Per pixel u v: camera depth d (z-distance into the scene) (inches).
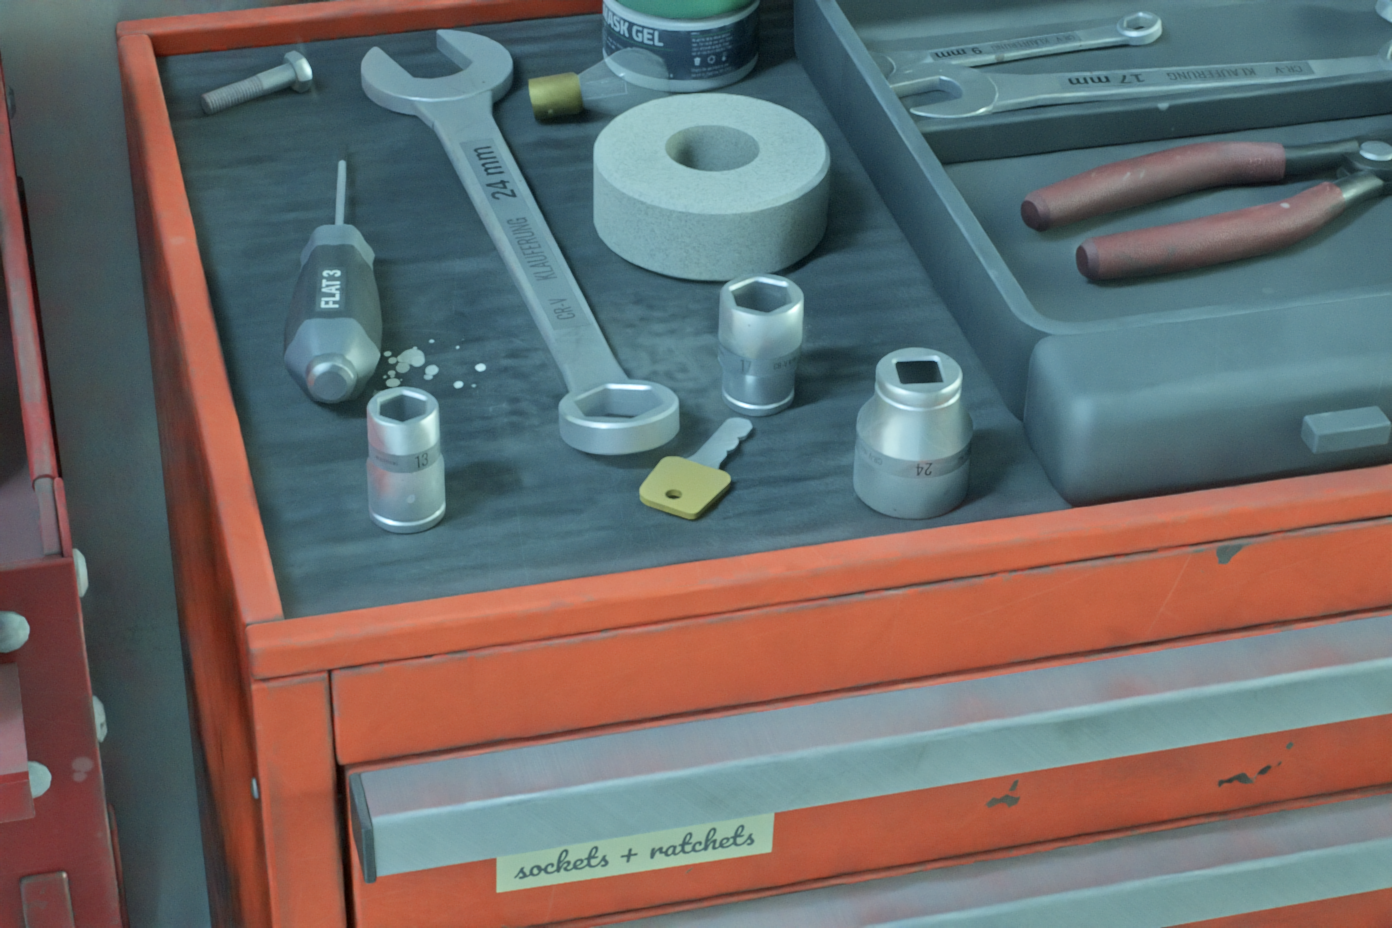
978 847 35.91
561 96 41.07
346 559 33.25
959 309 36.86
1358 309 34.86
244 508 33.28
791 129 39.06
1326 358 33.99
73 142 45.30
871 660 33.65
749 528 33.89
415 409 33.37
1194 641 34.86
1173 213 39.36
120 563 50.13
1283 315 34.71
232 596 32.85
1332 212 38.78
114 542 49.84
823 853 35.28
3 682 29.68
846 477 34.70
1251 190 39.90
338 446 34.98
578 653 32.47
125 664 51.41
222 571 33.98
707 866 34.91
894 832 35.38
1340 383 33.89
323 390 34.93
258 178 40.10
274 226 39.05
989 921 35.48
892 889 35.64
